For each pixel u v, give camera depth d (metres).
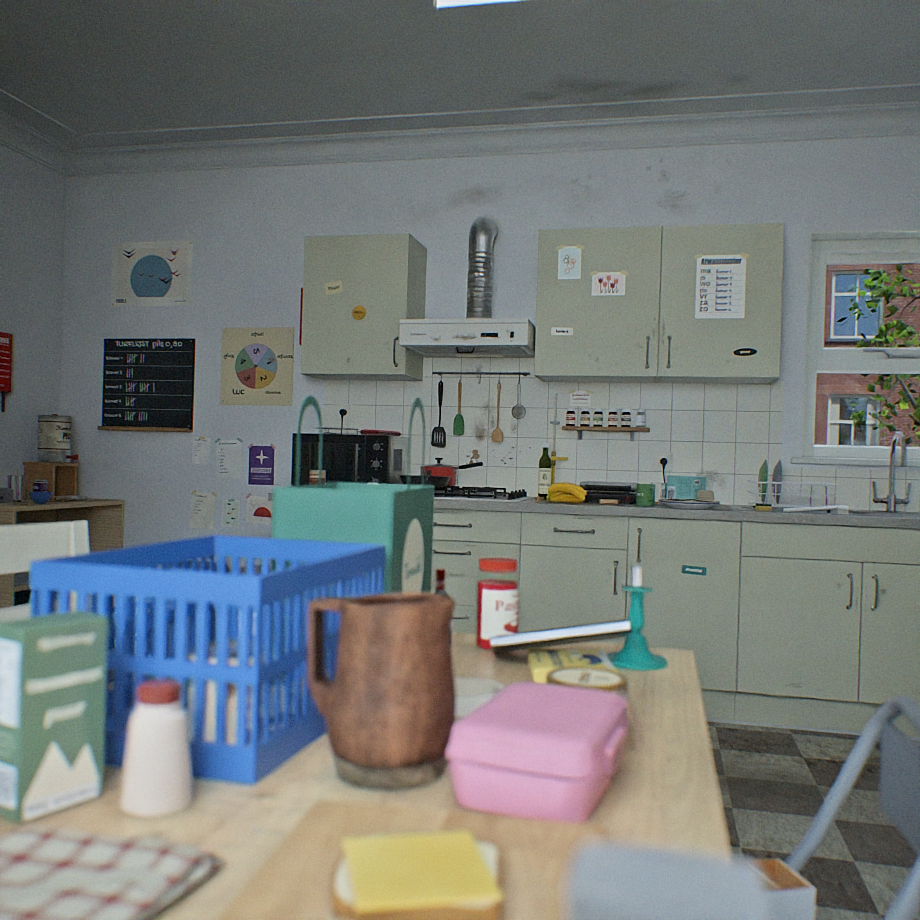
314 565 0.972
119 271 4.968
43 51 3.700
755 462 4.200
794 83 3.791
